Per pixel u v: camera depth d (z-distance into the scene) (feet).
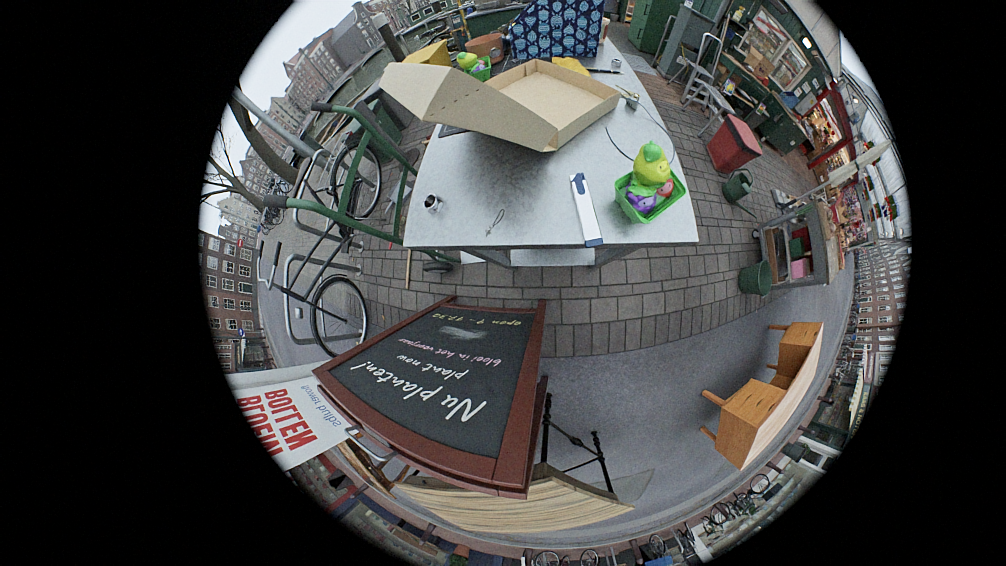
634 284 3.682
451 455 0.418
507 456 0.506
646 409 2.994
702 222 3.957
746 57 1.971
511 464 0.453
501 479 0.341
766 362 2.857
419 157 4.405
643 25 4.392
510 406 0.962
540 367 3.326
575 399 3.144
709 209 4.038
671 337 3.406
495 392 1.098
